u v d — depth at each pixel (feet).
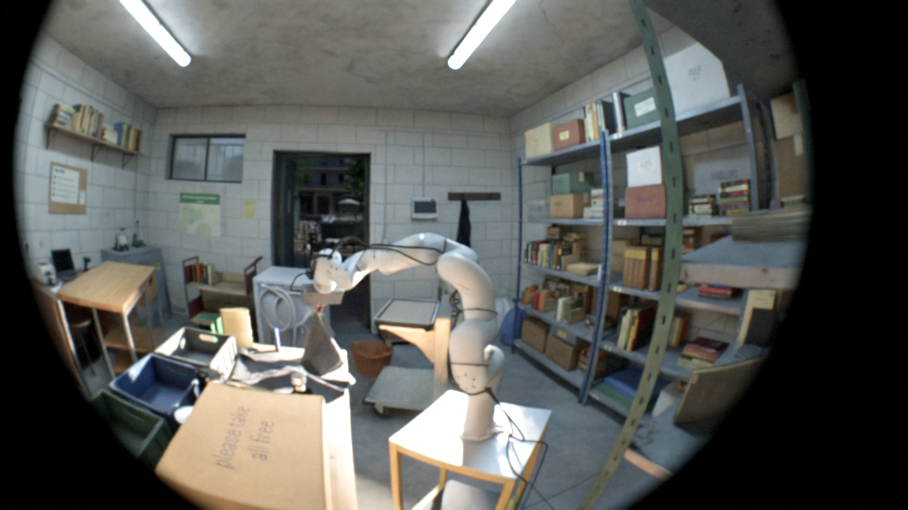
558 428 4.488
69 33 3.322
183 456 0.783
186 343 2.951
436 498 2.272
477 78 9.356
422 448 2.037
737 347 1.418
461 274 2.433
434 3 5.598
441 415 2.628
